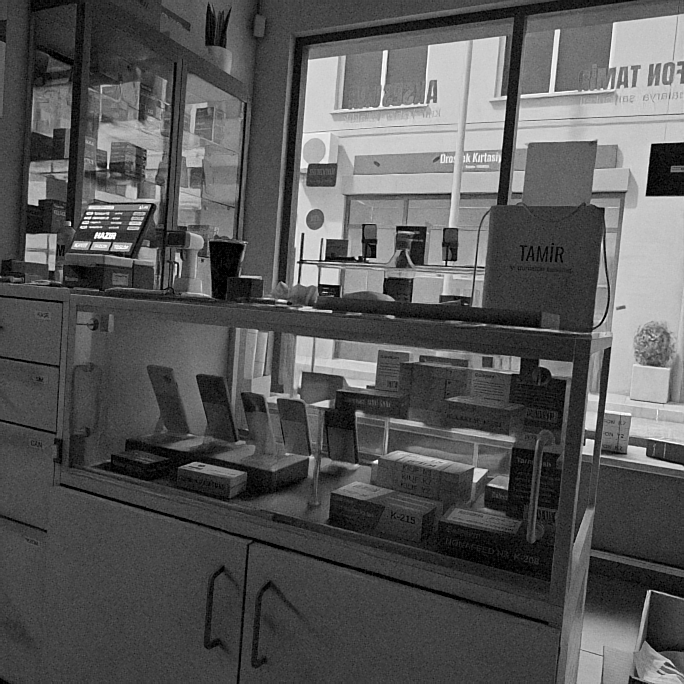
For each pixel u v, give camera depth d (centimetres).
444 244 279.2
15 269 186.6
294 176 339.3
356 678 92.9
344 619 93.7
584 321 116.4
